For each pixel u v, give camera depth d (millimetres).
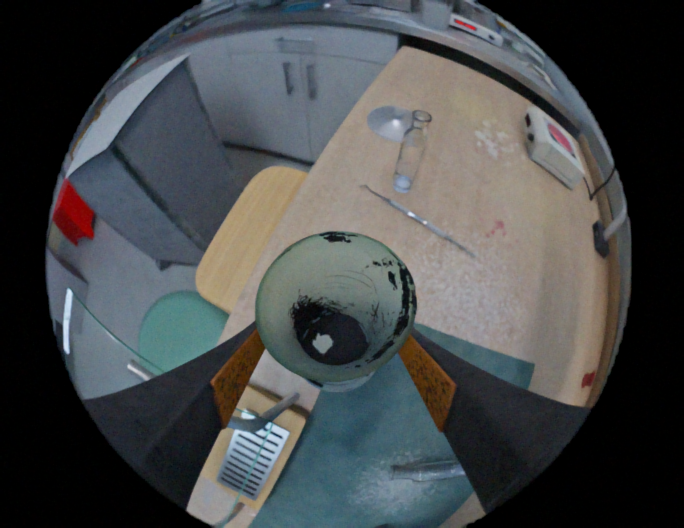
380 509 177
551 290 268
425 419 221
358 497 187
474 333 254
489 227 300
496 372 235
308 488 192
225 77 850
